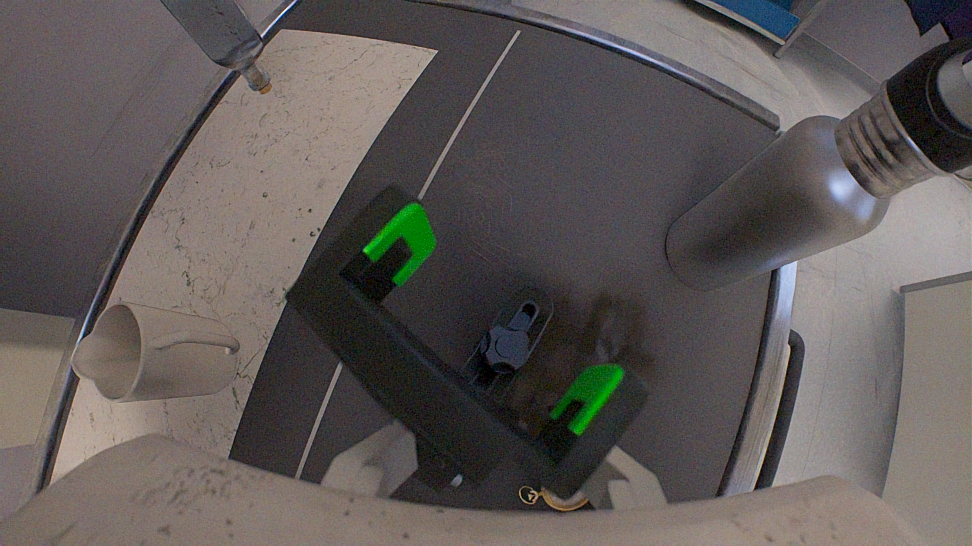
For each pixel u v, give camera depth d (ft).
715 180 0.942
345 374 0.809
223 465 0.184
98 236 1.438
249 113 1.017
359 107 1.002
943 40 2.925
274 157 0.964
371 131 0.977
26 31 0.720
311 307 0.203
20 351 0.778
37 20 0.739
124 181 1.505
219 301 0.850
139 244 0.900
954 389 2.302
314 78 1.046
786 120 4.204
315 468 0.749
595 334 0.831
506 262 0.877
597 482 0.266
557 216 0.907
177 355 0.582
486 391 0.667
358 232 0.221
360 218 0.225
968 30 2.214
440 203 0.917
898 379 3.161
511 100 1.004
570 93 1.014
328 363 0.815
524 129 0.975
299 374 0.807
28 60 0.775
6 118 0.780
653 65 1.052
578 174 0.938
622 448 0.763
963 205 3.951
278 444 0.761
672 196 0.925
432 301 0.854
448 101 1.004
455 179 0.934
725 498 0.181
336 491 0.188
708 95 1.033
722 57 4.500
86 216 1.325
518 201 0.917
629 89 1.025
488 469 0.176
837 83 4.561
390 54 1.063
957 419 2.158
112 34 1.070
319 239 0.895
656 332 0.832
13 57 0.717
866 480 2.843
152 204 0.940
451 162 0.947
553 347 0.826
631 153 0.959
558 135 0.971
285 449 0.758
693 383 0.798
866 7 3.374
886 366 3.218
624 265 0.875
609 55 1.066
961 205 3.948
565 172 0.940
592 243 0.889
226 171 0.958
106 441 0.729
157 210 0.931
